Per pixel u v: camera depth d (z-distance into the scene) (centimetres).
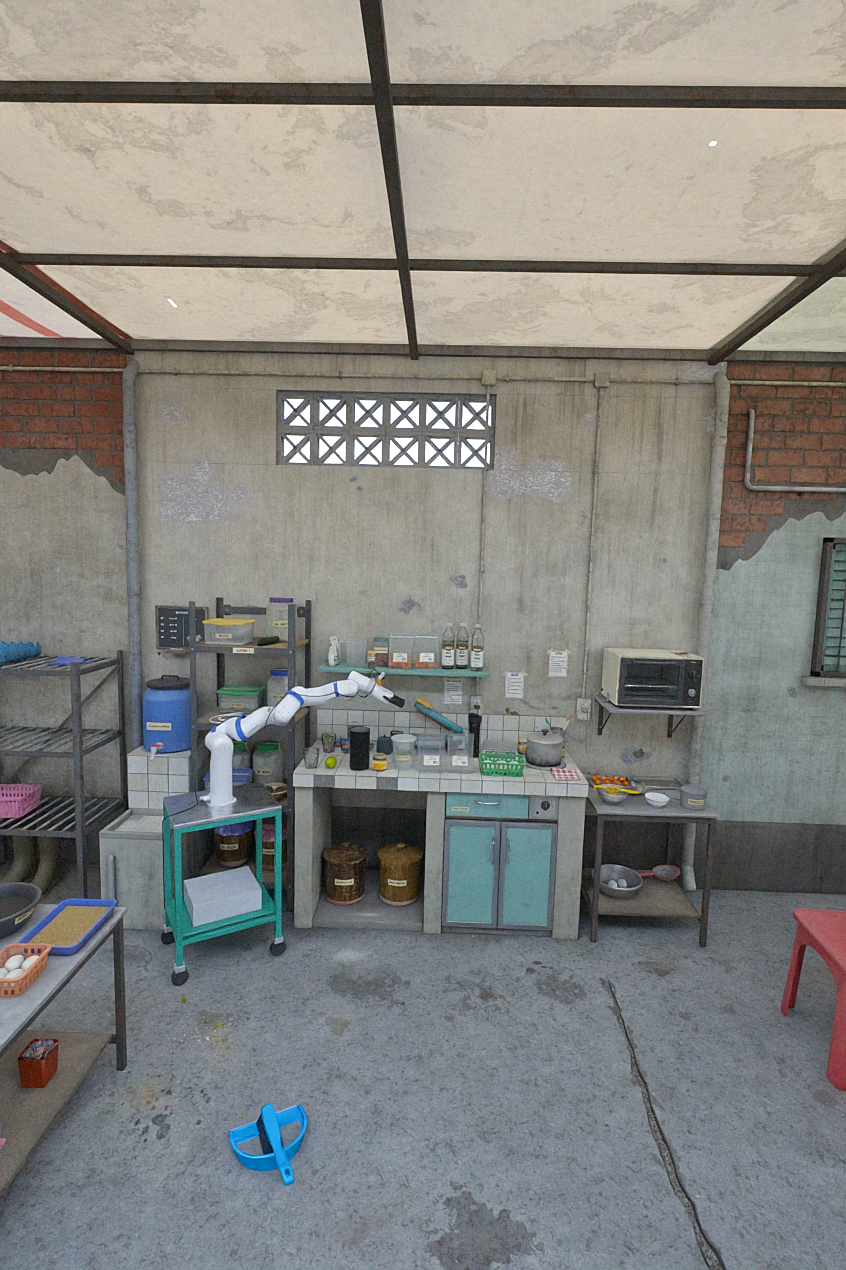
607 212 195.4
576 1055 230.3
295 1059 224.9
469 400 334.2
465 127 164.3
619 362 324.2
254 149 172.4
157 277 249.8
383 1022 244.2
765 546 332.3
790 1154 193.2
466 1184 181.0
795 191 183.2
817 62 138.4
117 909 213.4
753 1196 179.8
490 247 223.6
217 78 151.6
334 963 279.4
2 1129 179.5
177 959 260.1
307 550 339.4
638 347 322.6
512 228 209.6
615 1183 182.6
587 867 354.6
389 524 336.6
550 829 296.0
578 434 328.7
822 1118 206.3
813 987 272.0
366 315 282.6
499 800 295.3
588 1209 174.9
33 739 329.2
